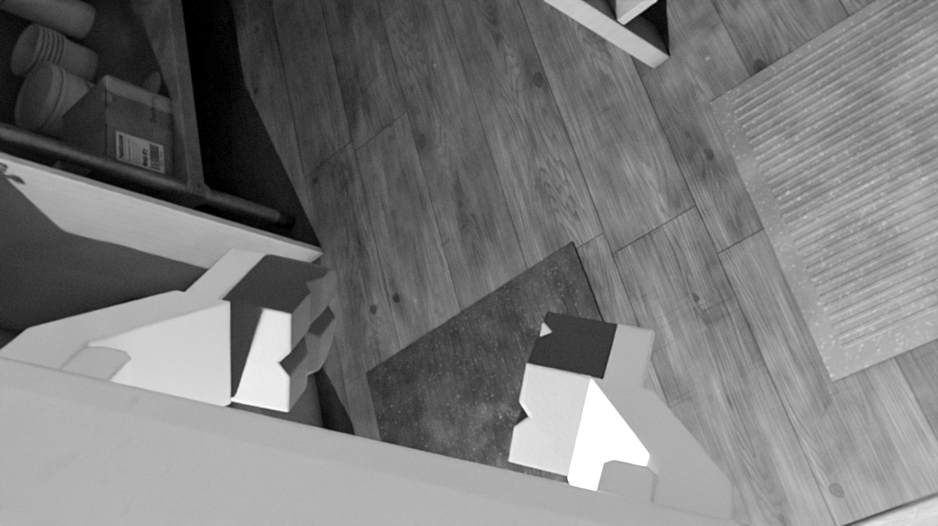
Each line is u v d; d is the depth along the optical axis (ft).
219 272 0.462
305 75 8.810
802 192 5.342
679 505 0.348
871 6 5.347
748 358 5.325
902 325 4.819
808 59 5.519
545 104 6.783
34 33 9.228
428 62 7.724
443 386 6.739
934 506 1.705
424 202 7.350
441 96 7.521
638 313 5.861
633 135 6.215
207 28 10.218
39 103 8.479
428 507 0.299
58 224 6.992
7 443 0.305
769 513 5.037
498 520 0.297
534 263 6.492
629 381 0.419
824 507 4.863
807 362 5.103
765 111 5.613
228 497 0.295
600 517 0.304
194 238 7.461
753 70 5.753
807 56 5.523
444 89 7.518
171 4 8.683
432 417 6.735
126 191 6.888
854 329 4.966
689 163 5.886
